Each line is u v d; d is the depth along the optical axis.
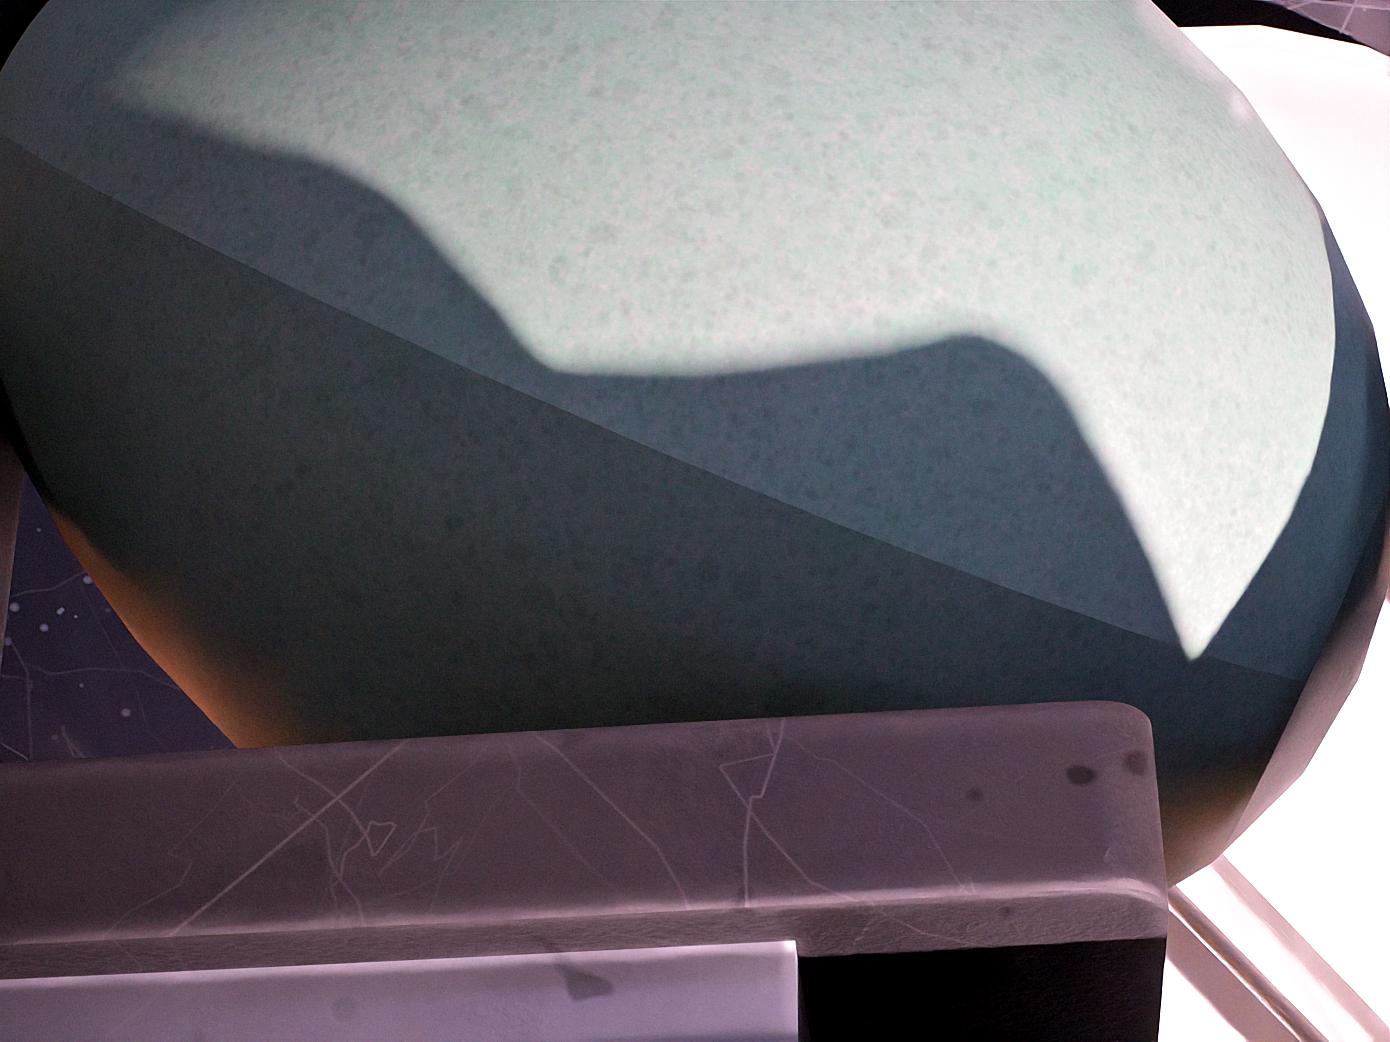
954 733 0.099
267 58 0.134
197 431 0.135
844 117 0.130
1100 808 0.097
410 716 0.136
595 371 0.128
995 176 0.131
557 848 0.097
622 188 0.128
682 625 0.130
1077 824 0.097
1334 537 0.143
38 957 0.096
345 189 0.131
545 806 0.098
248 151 0.133
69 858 0.097
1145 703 0.138
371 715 0.137
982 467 0.130
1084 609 0.134
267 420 0.133
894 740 0.099
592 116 0.129
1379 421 0.148
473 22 0.132
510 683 0.133
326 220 0.131
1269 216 0.142
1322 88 0.293
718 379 0.128
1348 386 0.144
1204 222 0.137
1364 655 0.153
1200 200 0.138
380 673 0.136
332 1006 0.097
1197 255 0.136
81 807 0.098
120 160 0.137
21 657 0.315
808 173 0.129
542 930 0.096
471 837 0.097
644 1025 0.097
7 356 0.145
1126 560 0.134
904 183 0.130
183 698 0.321
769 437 0.128
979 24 0.135
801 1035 0.099
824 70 0.131
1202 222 0.137
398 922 0.096
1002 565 0.132
